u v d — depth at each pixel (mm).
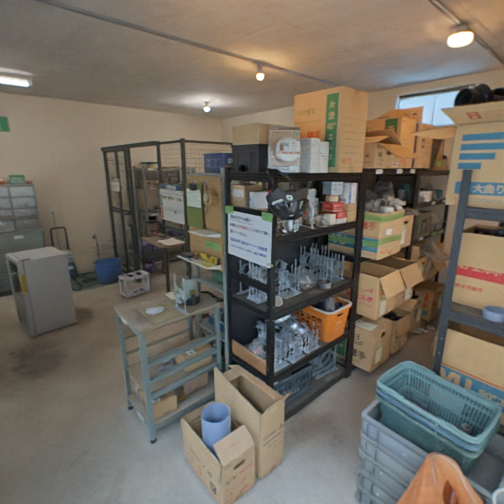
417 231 3199
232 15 2108
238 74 3465
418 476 1248
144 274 4584
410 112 2745
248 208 1985
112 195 5571
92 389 2642
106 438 2168
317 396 2520
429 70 3285
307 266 2815
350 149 2036
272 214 1804
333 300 2576
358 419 2337
